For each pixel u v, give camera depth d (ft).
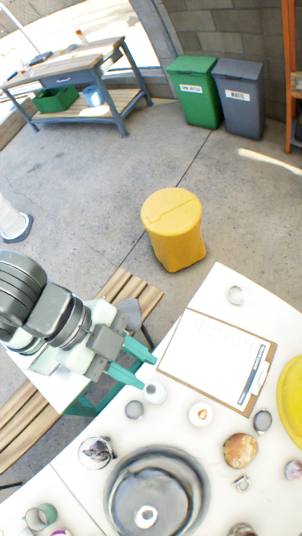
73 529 2.164
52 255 7.135
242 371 1.781
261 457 1.380
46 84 6.992
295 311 1.556
